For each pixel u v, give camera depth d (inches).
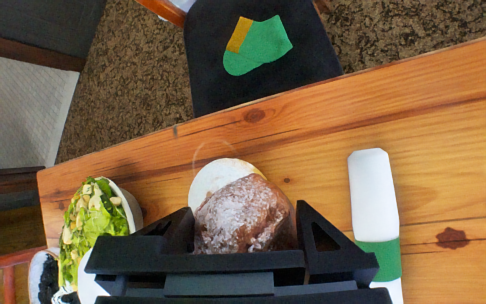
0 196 66.24
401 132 9.55
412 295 9.41
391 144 9.73
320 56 21.54
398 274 8.71
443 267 8.92
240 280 3.64
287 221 5.97
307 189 11.32
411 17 33.25
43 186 22.16
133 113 58.23
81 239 14.46
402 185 9.58
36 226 69.78
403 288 9.57
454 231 8.75
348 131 10.48
